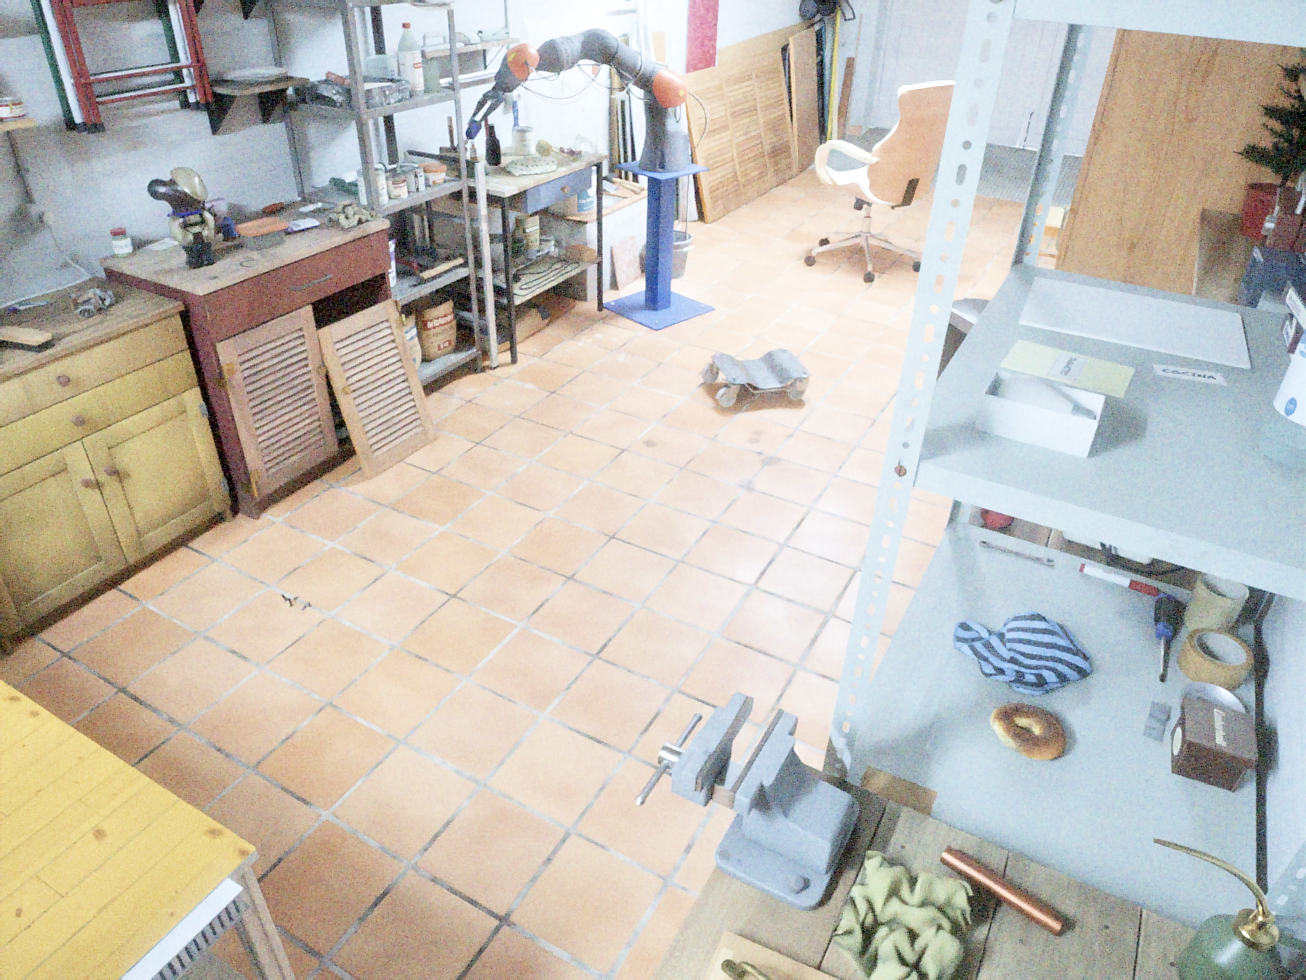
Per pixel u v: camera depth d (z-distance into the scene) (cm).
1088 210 225.5
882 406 389.8
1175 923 97.6
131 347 253.6
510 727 233.4
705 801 105.3
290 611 268.7
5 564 239.3
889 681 139.5
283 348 293.4
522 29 425.2
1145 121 210.2
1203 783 123.8
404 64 322.9
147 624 262.0
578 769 222.5
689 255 551.3
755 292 501.5
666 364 419.9
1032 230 144.9
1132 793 122.3
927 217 636.1
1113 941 95.8
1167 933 96.6
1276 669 139.4
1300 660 129.4
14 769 129.6
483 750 226.7
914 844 105.8
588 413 377.6
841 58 779.7
